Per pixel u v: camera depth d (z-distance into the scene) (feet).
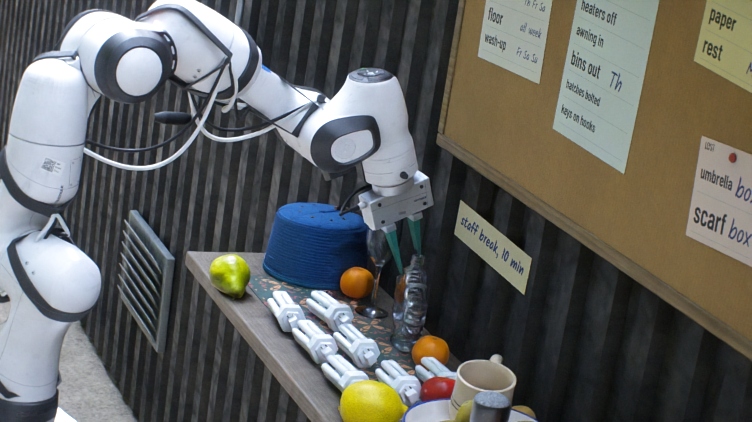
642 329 7.134
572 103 7.621
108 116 15.827
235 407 12.208
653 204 6.974
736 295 6.396
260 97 8.233
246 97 8.193
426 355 8.441
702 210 6.628
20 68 20.045
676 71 6.828
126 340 15.004
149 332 13.819
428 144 9.224
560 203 7.709
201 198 13.130
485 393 6.902
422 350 8.453
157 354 14.227
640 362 7.139
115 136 15.732
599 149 7.390
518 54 8.117
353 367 8.047
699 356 6.730
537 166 7.922
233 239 12.257
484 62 8.459
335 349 8.394
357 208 8.459
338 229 9.460
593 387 7.499
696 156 6.681
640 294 7.265
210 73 7.605
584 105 7.520
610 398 7.470
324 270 9.468
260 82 8.188
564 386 7.833
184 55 7.524
